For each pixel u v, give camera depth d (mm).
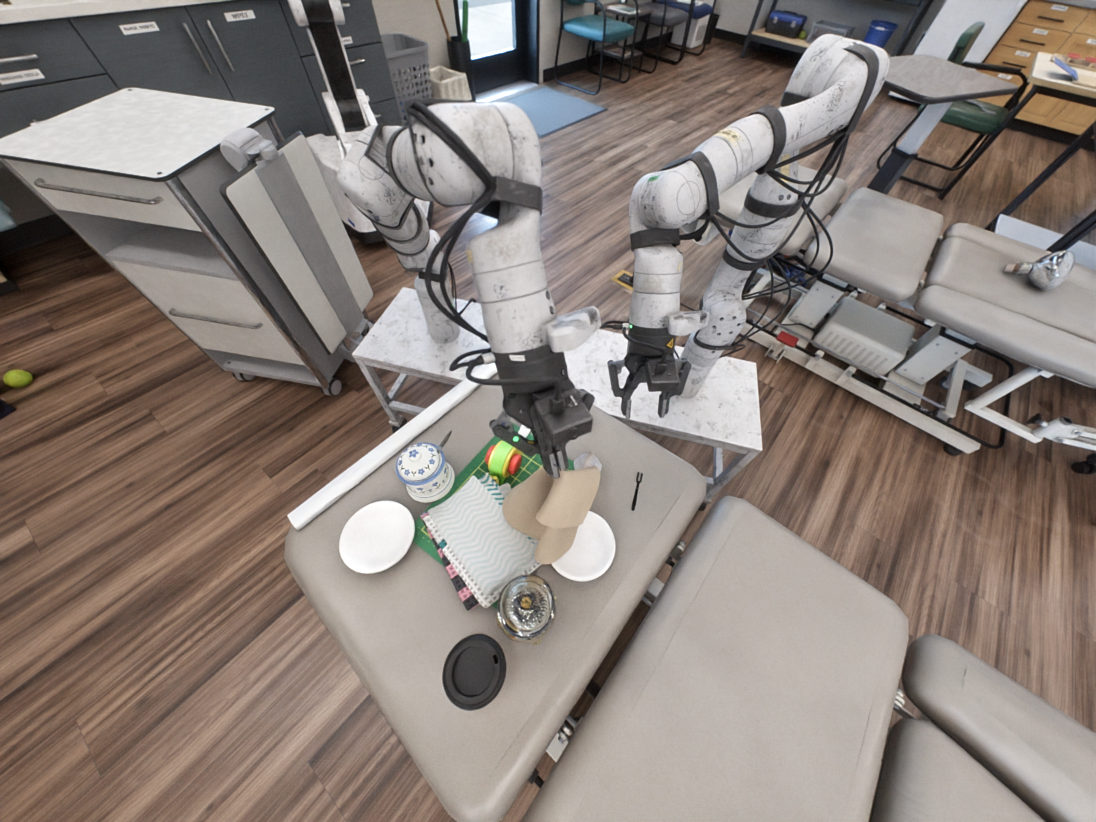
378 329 1177
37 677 1010
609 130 3306
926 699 610
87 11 1424
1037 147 3722
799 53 4966
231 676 1036
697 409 1078
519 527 659
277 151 985
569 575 635
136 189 881
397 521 682
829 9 4580
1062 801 539
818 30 4460
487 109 297
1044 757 555
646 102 3755
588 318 362
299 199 1070
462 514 675
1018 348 1174
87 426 1427
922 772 545
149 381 1556
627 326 588
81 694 996
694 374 1010
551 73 3917
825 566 694
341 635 595
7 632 1060
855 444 1597
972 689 595
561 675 577
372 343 1143
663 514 730
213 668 1044
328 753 962
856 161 3259
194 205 905
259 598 1145
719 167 487
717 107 3800
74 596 1118
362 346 1134
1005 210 2349
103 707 984
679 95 3932
